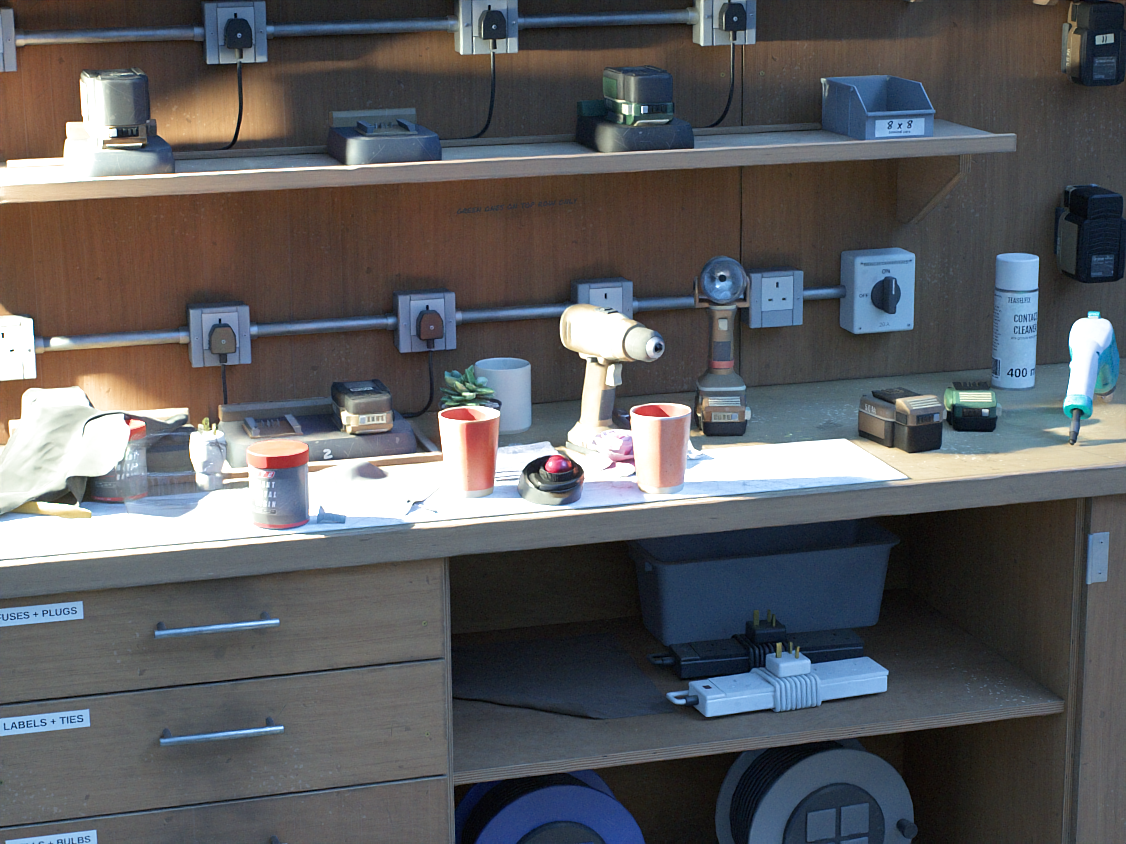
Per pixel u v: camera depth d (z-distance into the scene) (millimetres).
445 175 3237
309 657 3025
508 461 3266
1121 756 3397
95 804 2992
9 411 3411
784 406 3598
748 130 3550
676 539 3711
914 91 3519
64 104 3334
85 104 3164
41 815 2976
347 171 3199
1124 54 3677
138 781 3001
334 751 3064
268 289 3474
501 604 3695
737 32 3529
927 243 3746
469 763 3180
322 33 3383
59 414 3158
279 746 3042
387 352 3545
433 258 3531
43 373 3412
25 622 2913
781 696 3339
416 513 3053
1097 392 3510
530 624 3716
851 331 3690
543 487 3070
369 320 3497
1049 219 3795
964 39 3684
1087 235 3706
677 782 3851
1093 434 3419
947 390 3515
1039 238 3798
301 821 3074
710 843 3893
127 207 3391
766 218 3662
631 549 3645
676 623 3597
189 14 3352
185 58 3365
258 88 3403
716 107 3598
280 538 2963
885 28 3644
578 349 3327
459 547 3023
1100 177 3803
